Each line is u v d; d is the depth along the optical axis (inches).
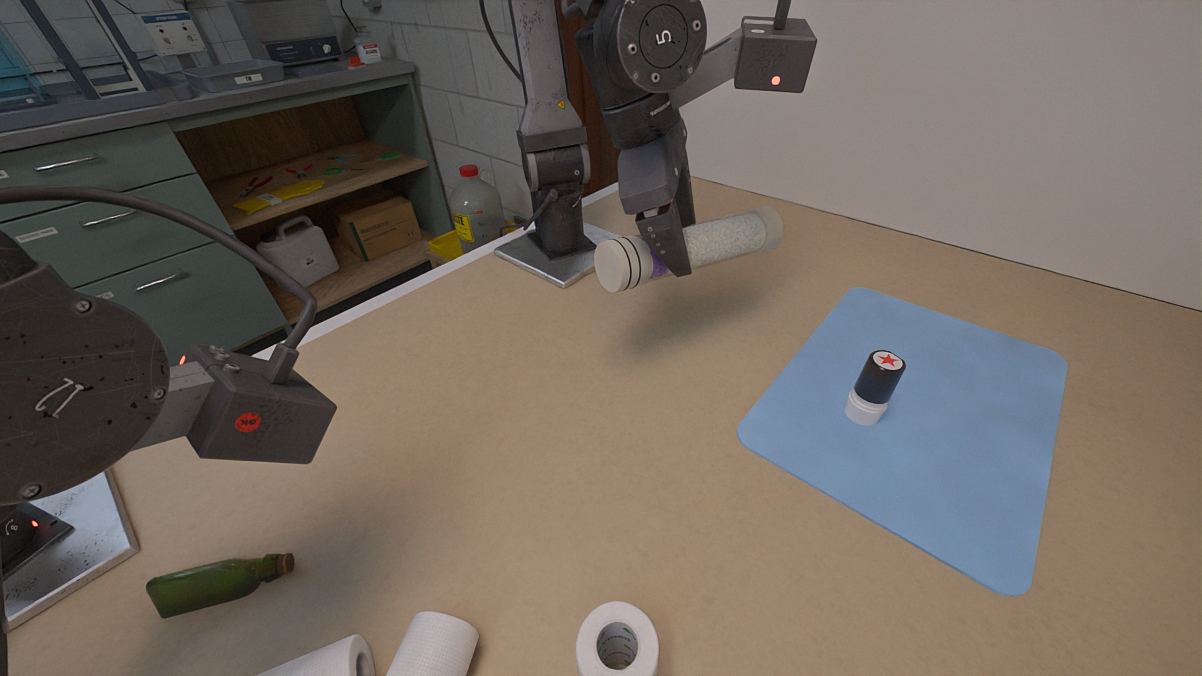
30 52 57.08
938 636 12.04
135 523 15.06
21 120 44.69
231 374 8.12
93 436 5.36
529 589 13.19
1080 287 23.80
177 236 56.83
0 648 5.58
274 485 16.02
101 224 51.47
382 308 23.96
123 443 5.68
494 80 60.68
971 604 12.60
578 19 51.34
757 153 32.34
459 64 63.53
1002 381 18.72
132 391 5.66
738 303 23.50
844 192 29.88
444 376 19.96
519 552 14.01
